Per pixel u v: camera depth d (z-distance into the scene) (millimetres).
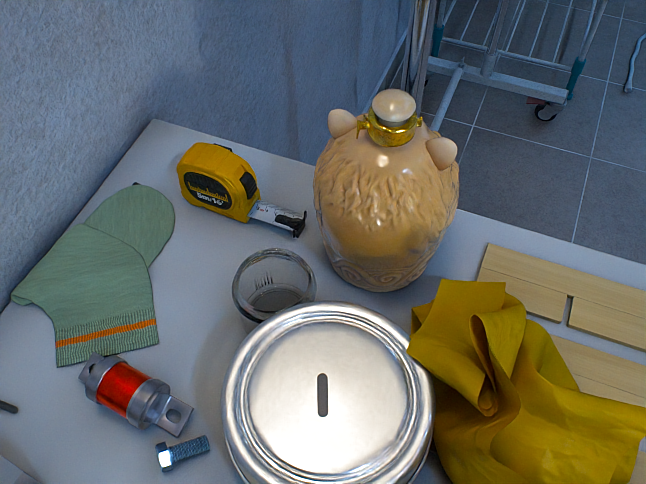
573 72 1776
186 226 632
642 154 1728
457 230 627
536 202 1636
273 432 429
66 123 592
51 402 530
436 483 490
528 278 589
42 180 585
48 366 548
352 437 427
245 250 615
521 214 1615
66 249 601
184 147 693
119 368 508
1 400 531
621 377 533
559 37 2013
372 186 475
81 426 518
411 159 475
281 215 627
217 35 815
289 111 1159
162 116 749
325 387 447
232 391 446
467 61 1951
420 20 607
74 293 581
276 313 483
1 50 494
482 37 2016
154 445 508
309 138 1326
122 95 661
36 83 540
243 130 987
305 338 469
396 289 582
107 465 500
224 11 813
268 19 948
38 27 523
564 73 1916
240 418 439
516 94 1866
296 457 420
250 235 625
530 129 1784
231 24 842
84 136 623
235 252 614
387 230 491
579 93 1866
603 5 1603
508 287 583
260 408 439
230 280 596
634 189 1658
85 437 513
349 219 493
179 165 600
